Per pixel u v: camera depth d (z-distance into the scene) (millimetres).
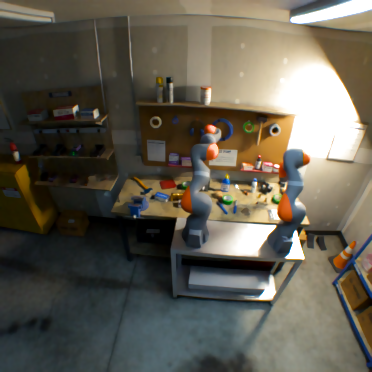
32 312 2080
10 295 2207
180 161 2527
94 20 1686
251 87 1991
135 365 1765
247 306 2273
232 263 2581
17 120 2373
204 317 2184
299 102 2013
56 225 3179
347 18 1073
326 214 2837
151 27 1739
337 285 2299
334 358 1759
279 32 1659
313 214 2856
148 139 2396
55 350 1805
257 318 2151
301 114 2082
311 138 2221
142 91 2109
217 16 1643
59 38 1813
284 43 1708
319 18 823
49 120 2166
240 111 2123
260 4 966
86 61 1946
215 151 1767
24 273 2463
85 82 2076
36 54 1906
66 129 2345
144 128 2323
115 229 3177
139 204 2044
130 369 1733
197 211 1670
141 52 1881
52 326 1988
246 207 2255
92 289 2395
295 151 1573
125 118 2295
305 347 1857
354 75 1769
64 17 1417
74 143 2498
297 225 1665
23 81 2080
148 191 2405
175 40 1798
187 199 1677
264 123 2168
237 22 1655
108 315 2158
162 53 1877
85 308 2196
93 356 1799
